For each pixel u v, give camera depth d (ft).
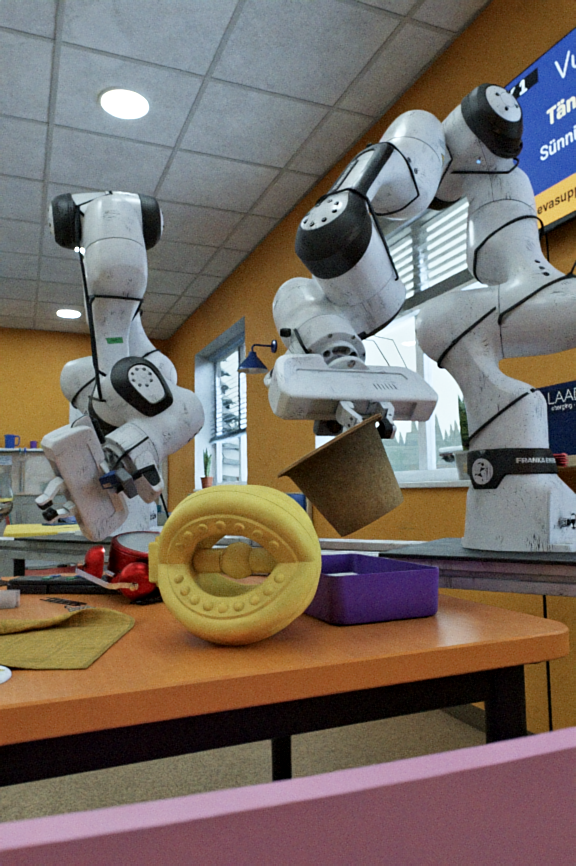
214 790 6.119
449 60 8.290
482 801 0.415
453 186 3.483
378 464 2.099
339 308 2.721
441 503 8.284
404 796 0.392
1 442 21.502
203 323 19.363
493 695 2.003
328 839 0.376
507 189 3.270
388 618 2.105
